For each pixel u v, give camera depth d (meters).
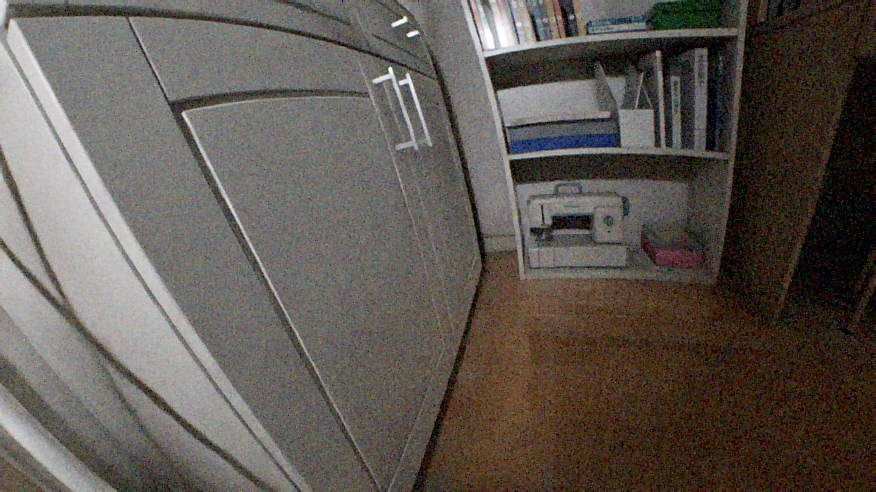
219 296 0.188
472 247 0.839
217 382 0.208
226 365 0.200
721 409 0.433
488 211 1.090
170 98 0.121
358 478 0.358
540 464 0.525
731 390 0.444
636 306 0.705
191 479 0.440
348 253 0.310
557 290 0.866
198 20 0.115
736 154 0.424
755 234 0.460
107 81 0.086
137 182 0.124
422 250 0.491
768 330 0.476
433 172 0.536
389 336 0.403
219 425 0.254
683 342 0.569
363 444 0.363
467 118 0.841
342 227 0.297
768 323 0.484
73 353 0.280
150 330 0.187
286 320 0.248
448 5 0.534
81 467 0.161
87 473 0.162
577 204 0.766
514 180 0.869
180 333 0.181
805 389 0.352
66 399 0.414
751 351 0.469
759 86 0.249
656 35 0.288
